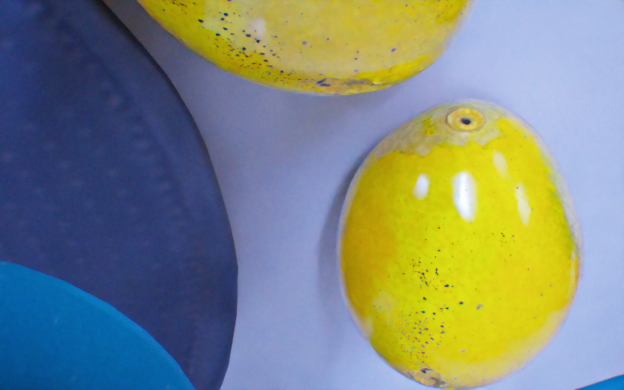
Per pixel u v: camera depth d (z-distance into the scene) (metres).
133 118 0.224
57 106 0.218
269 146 0.266
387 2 0.176
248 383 0.328
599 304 0.338
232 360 0.319
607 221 0.312
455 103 0.240
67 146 0.224
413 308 0.238
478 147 0.229
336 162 0.274
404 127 0.242
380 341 0.253
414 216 0.231
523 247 0.232
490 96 0.270
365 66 0.185
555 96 0.275
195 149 0.231
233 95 0.253
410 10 0.179
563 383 0.363
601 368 0.362
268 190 0.276
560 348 0.349
